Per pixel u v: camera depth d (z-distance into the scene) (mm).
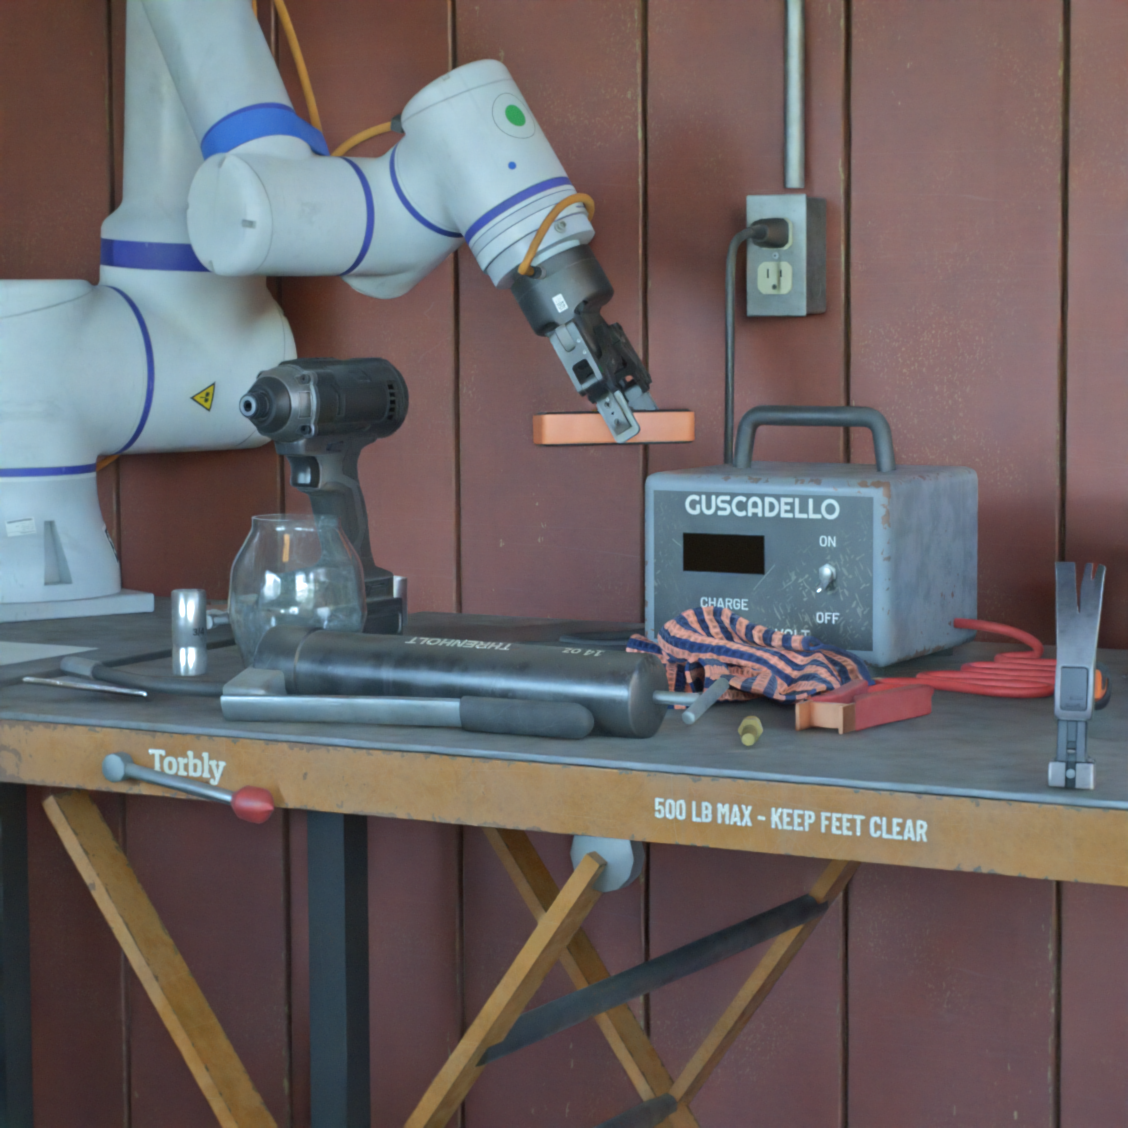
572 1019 2168
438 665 2059
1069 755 1795
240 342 2875
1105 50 2587
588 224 2530
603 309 2839
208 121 2553
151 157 2848
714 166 2772
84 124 3109
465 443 2922
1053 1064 2685
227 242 2499
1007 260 2644
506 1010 2042
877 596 2299
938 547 2378
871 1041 2766
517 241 2501
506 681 2031
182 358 2835
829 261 2725
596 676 2001
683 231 2792
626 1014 2642
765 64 2740
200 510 3078
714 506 2358
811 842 1859
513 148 2507
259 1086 3100
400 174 2560
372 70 2939
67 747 2129
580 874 1996
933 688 2198
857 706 2034
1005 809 1796
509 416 2896
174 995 2205
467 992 2971
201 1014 2215
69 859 3195
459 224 2537
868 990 2764
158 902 3143
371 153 2947
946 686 2233
